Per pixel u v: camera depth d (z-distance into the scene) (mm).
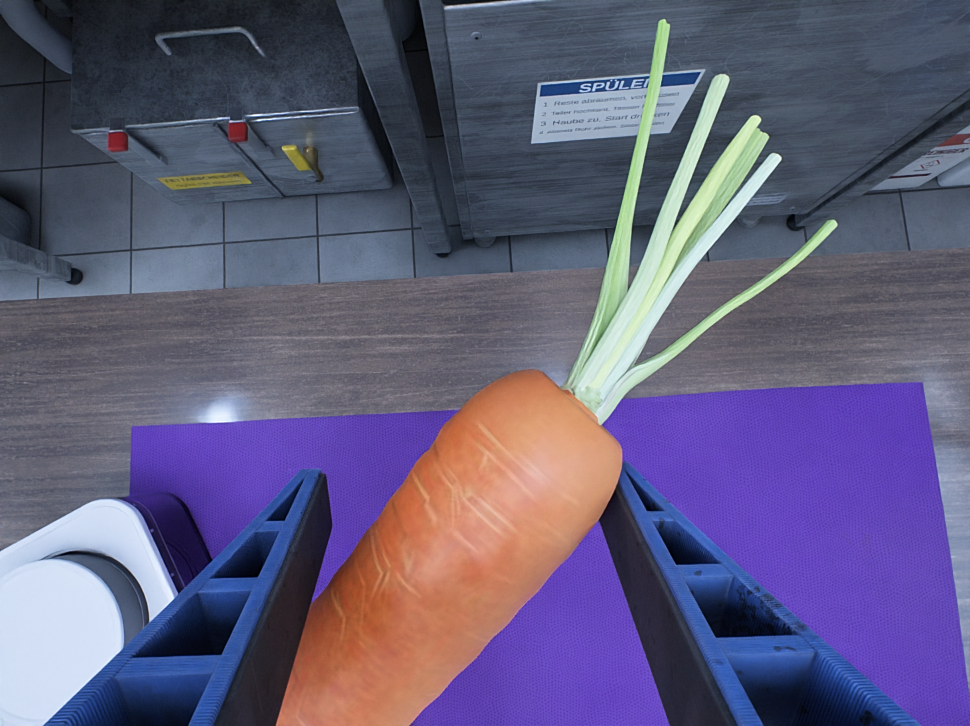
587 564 389
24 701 313
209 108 866
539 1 458
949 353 398
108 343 421
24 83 1227
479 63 530
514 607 95
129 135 875
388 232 1158
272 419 409
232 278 1158
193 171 1020
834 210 1014
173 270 1165
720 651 69
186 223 1176
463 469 92
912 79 602
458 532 89
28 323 425
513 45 508
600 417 100
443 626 90
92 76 879
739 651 69
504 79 557
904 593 379
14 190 1199
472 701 382
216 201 1150
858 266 407
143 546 343
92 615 317
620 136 682
